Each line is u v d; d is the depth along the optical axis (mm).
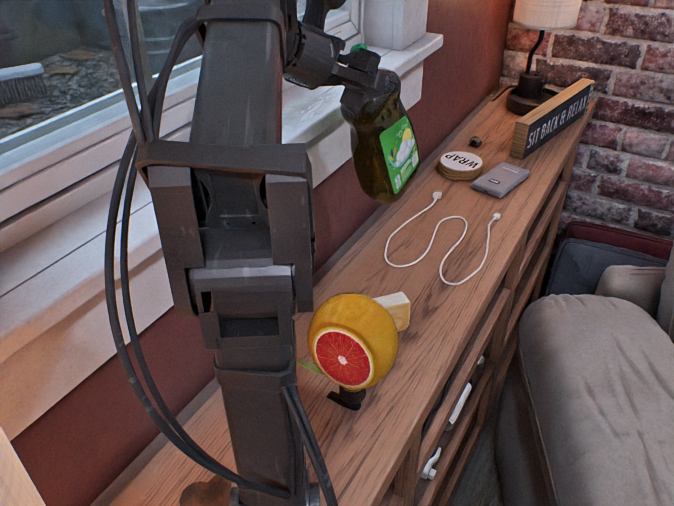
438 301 904
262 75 367
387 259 993
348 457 681
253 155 309
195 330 718
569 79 1566
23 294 470
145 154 304
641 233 1691
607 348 989
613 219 1708
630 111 1530
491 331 1193
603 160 1634
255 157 309
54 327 502
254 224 355
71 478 602
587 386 942
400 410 735
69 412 573
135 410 661
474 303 899
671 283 1087
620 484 802
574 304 1118
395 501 883
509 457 1329
